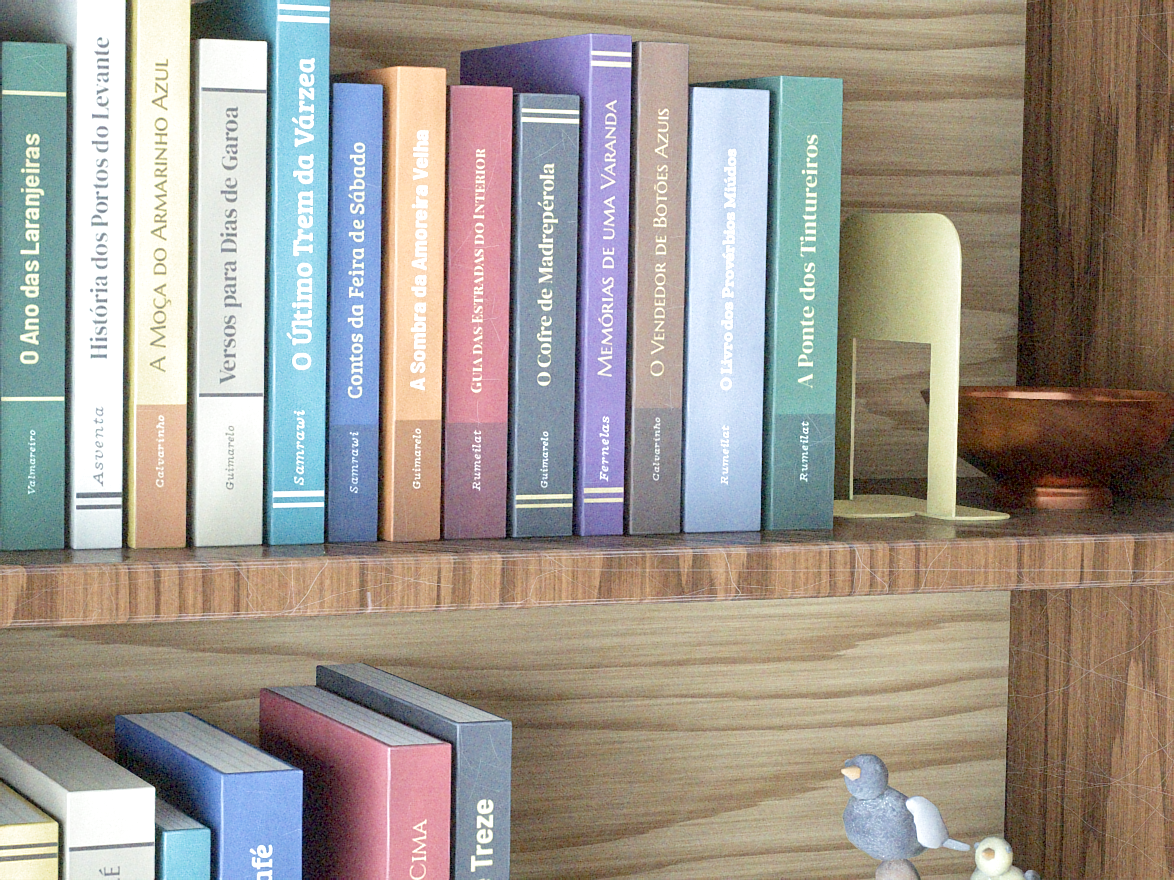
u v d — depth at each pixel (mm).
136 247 1085
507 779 1154
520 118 1147
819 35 1461
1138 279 1422
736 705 1468
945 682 1516
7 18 1175
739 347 1193
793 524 1208
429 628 1398
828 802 1493
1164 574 1229
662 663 1449
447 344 1142
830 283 1208
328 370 1125
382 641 1389
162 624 1345
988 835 1533
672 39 1429
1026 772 1517
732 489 1197
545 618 1422
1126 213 1430
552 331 1158
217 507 1106
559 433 1163
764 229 1194
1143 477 1420
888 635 1500
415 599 1093
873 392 1487
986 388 1408
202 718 1355
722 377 1191
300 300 1112
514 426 1156
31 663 1321
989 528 1232
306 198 1110
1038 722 1506
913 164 1488
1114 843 1446
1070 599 1478
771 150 1200
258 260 1106
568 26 1406
